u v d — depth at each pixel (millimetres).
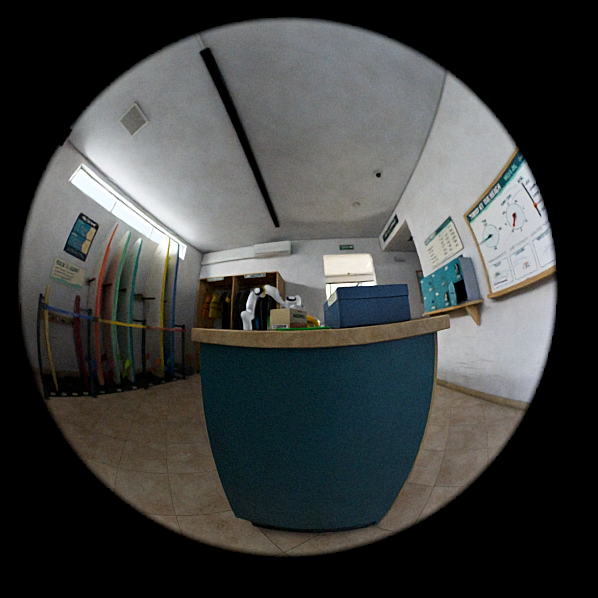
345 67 396
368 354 274
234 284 2871
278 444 245
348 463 202
